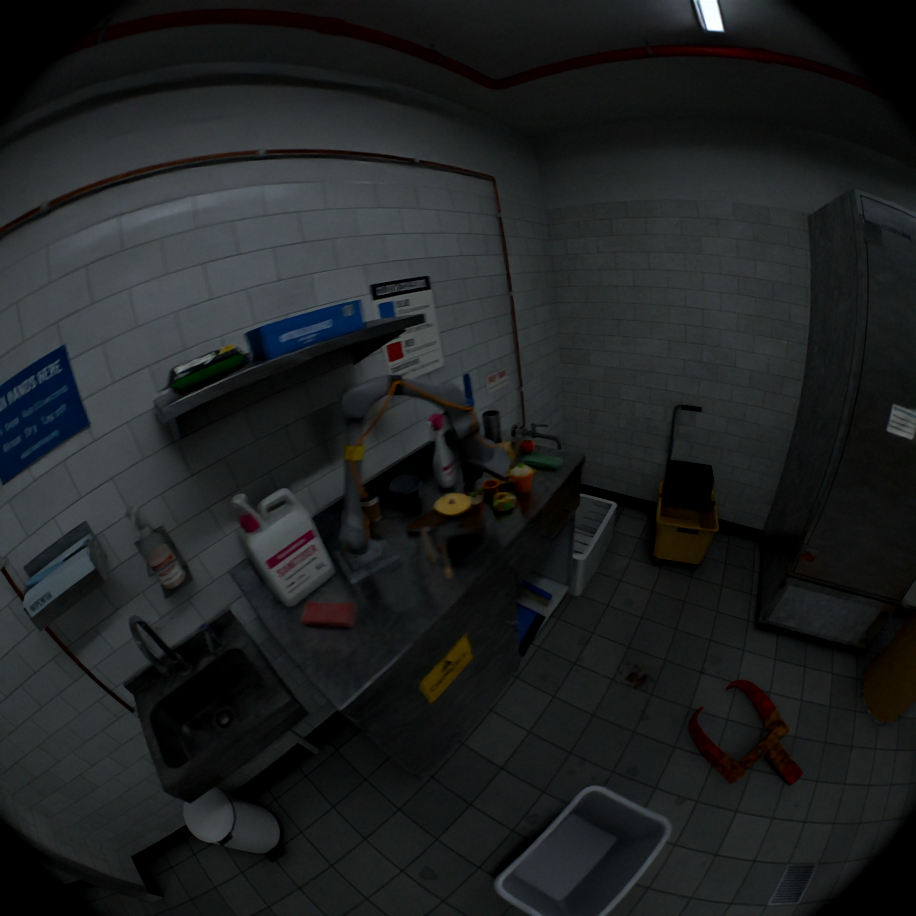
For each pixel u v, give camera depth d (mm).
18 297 271
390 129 873
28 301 299
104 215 380
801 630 1021
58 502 460
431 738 924
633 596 1700
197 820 554
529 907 347
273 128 601
